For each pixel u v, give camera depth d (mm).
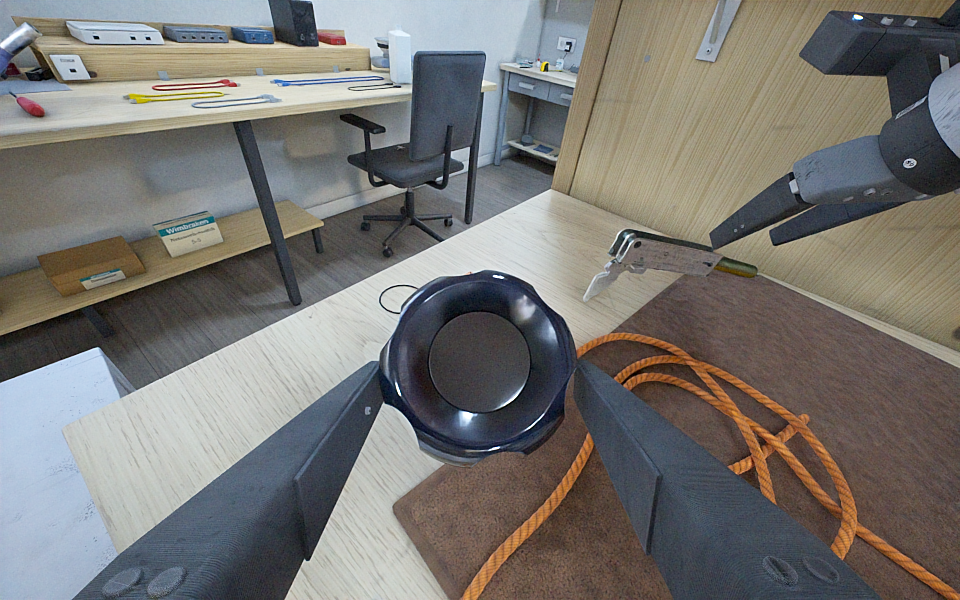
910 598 228
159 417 264
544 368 139
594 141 604
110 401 402
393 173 1749
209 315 1533
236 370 301
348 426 110
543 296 426
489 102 2936
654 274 492
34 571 288
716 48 455
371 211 2382
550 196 653
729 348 389
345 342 338
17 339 1336
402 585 206
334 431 100
